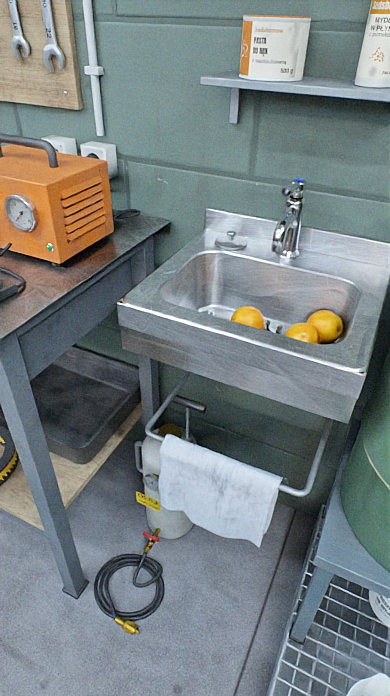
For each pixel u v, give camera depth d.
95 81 0.888
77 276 0.764
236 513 0.882
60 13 0.842
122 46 0.843
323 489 1.281
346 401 0.624
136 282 1.034
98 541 1.291
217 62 0.786
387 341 0.937
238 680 1.030
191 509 0.945
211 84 0.696
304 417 1.160
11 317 0.658
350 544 0.783
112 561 1.237
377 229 0.822
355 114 0.737
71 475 1.119
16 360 0.700
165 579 1.210
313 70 0.729
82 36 0.866
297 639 0.978
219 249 0.884
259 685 1.023
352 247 0.845
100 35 0.850
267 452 1.300
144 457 1.125
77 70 0.902
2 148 0.863
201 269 0.887
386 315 0.907
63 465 1.143
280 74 0.658
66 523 1.000
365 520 0.752
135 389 1.242
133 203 1.028
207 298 0.927
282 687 1.016
